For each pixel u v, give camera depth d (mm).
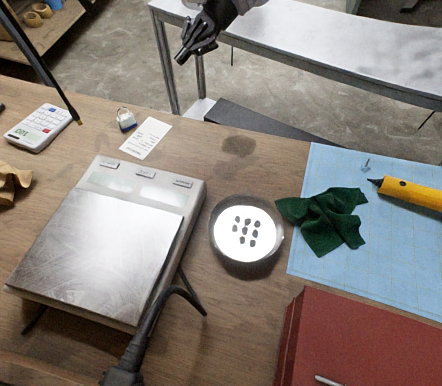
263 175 678
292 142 727
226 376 475
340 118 2017
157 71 2350
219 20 653
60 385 411
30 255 515
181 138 746
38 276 495
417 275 549
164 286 500
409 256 567
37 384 414
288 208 620
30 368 423
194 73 2325
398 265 559
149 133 757
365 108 2058
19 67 2404
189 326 514
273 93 2174
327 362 347
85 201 569
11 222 633
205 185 609
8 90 856
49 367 455
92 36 2621
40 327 523
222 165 697
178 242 533
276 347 494
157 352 495
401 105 2059
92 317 472
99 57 2462
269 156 706
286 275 555
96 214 553
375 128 1958
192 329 511
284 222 612
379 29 1099
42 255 514
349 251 575
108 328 517
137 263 500
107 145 740
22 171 698
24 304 545
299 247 582
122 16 2779
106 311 462
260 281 550
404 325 366
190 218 561
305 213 602
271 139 735
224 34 1158
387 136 1919
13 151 737
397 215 613
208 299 536
